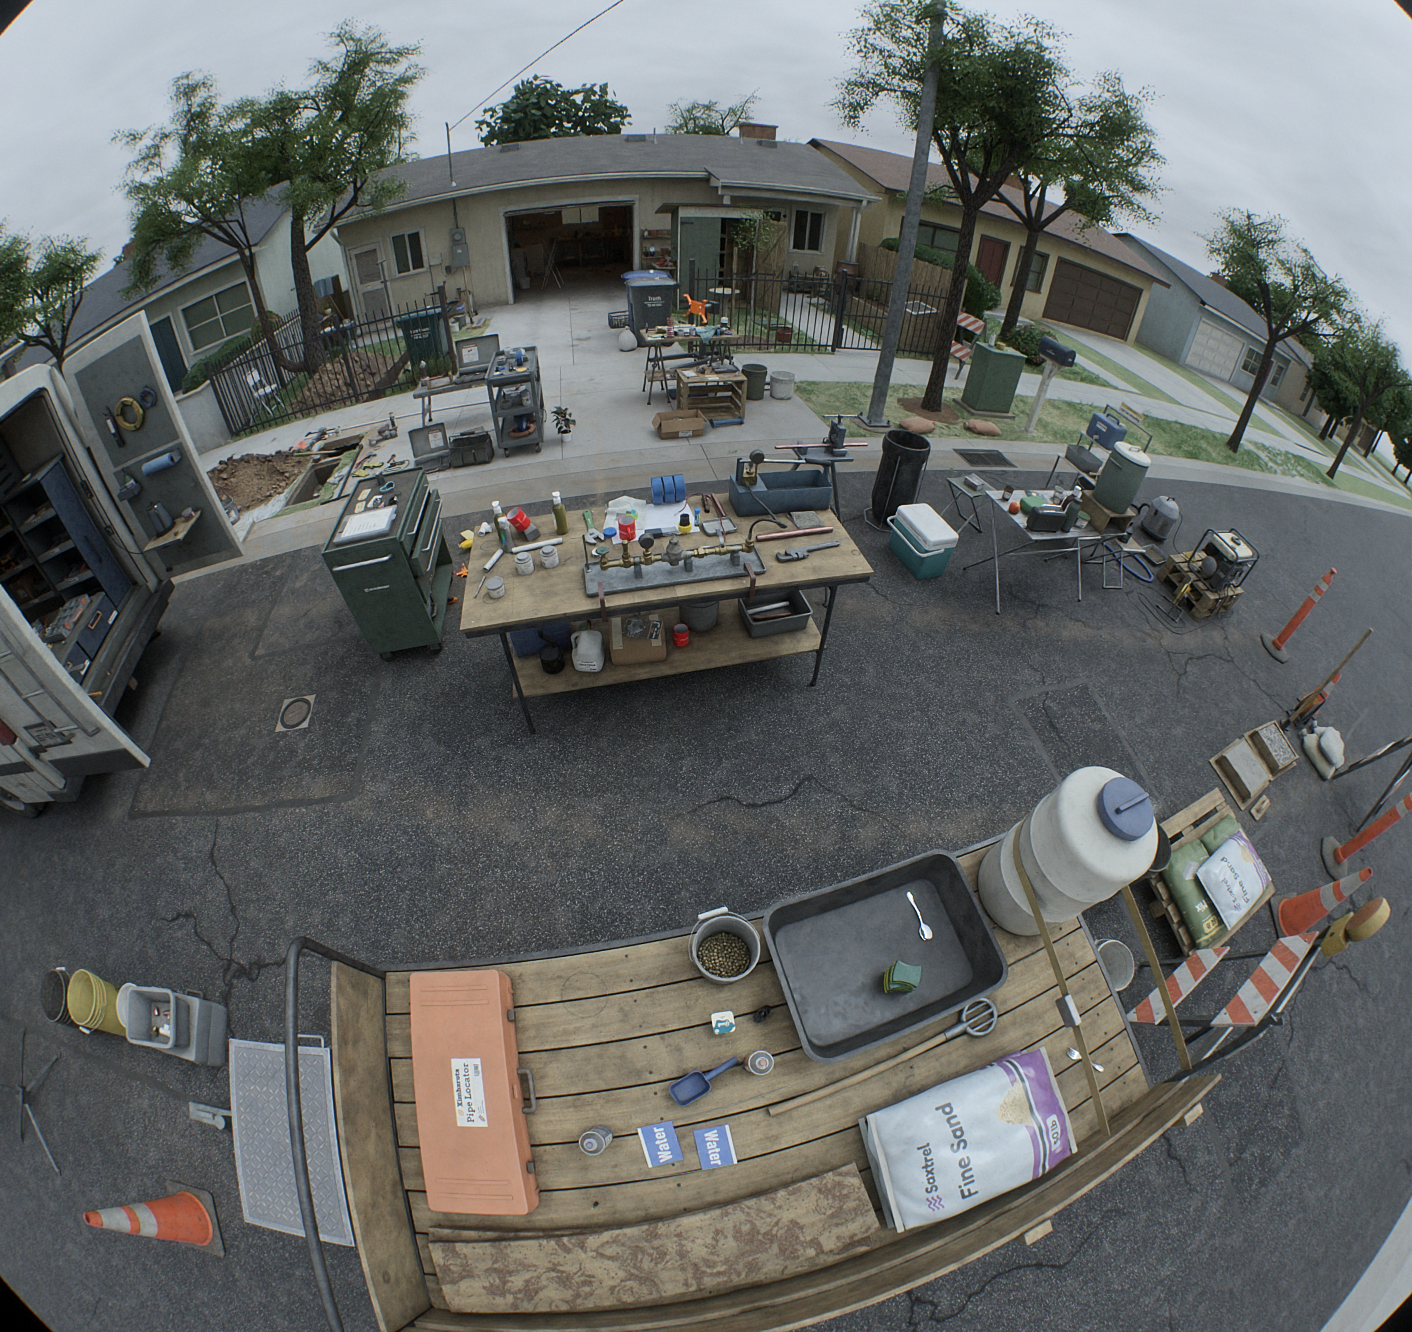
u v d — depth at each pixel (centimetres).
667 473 459.9
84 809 199.5
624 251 1354.5
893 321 462.7
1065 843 121.9
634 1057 129.8
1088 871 116.1
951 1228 83.3
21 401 119.3
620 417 537.7
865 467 485.9
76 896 160.8
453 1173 90.6
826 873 231.7
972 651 328.7
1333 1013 136.1
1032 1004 136.9
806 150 993.2
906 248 404.9
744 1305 70.0
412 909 207.4
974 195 410.0
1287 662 340.0
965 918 152.0
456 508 419.5
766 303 887.1
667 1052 131.4
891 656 322.9
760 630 286.7
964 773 268.0
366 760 257.0
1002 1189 85.3
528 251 1276.1
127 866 185.8
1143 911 208.5
